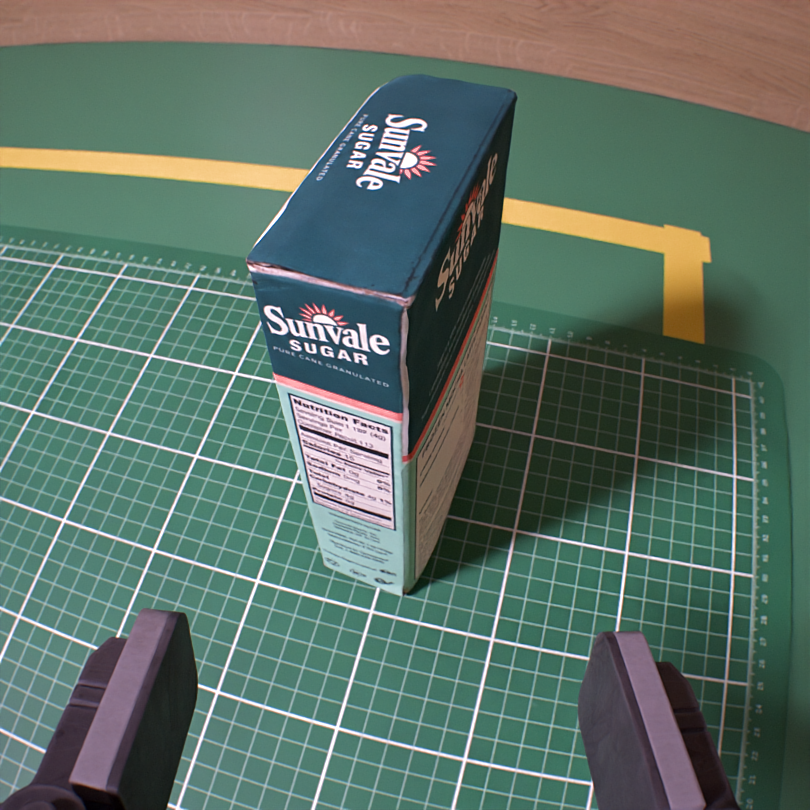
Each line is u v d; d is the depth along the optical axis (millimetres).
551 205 429
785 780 234
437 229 152
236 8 537
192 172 452
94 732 81
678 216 426
